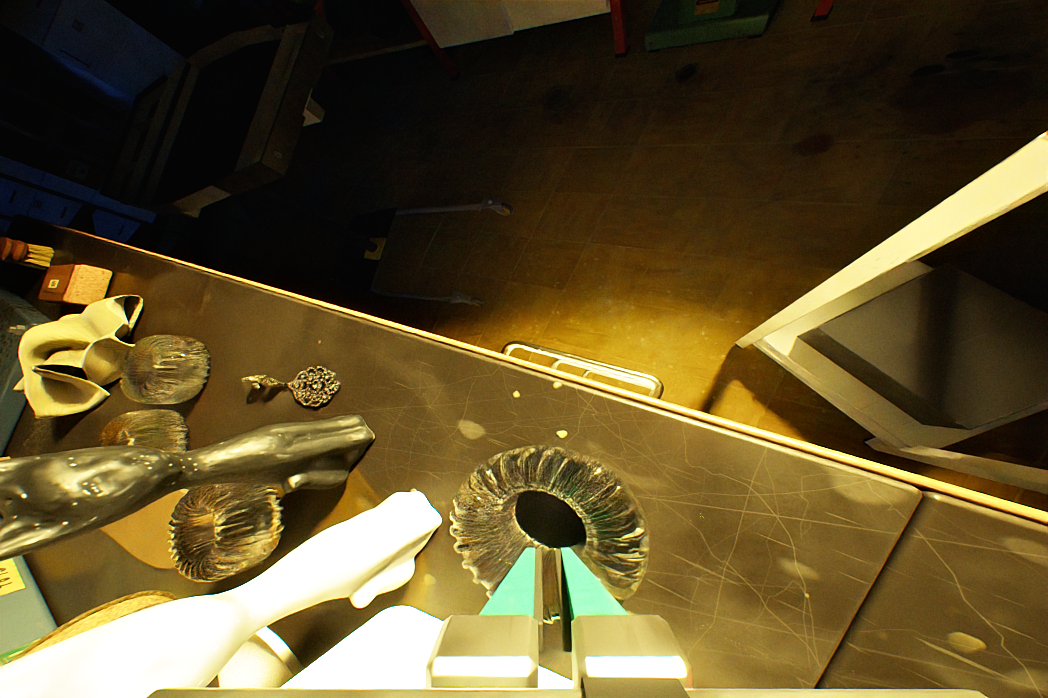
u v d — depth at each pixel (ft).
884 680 0.300
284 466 0.460
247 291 0.831
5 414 1.316
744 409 2.789
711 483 0.377
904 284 1.895
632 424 0.421
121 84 6.641
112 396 1.044
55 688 0.216
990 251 2.358
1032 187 0.627
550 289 3.693
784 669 0.327
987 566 0.287
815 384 2.279
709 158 3.240
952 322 1.790
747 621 0.345
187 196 2.072
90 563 0.923
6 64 6.461
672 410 0.415
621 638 0.167
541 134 4.090
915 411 1.938
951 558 0.296
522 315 3.780
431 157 4.799
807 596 0.329
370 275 4.419
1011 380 1.671
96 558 0.914
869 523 0.321
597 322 3.417
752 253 2.957
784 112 3.042
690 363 3.010
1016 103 2.430
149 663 0.233
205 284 0.923
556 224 3.798
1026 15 2.491
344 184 5.530
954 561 0.295
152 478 0.334
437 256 4.440
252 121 1.910
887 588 0.309
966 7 2.641
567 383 0.466
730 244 3.041
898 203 2.609
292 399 0.693
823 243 2.760
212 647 0.255
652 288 3.253
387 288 4.716
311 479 0.504
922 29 2.732
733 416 2.812
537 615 0.221
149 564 0.781
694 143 3.323
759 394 2.765
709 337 2.983
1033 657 0.270
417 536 0.461
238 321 0.825
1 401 1.295
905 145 2.651
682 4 3.166
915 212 2.560
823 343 2.110
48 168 7.177
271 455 0.440
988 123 2.476
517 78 4.394
